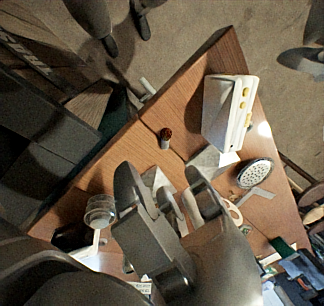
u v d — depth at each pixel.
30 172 0.333
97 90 0.637
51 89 0.328
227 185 0.408
